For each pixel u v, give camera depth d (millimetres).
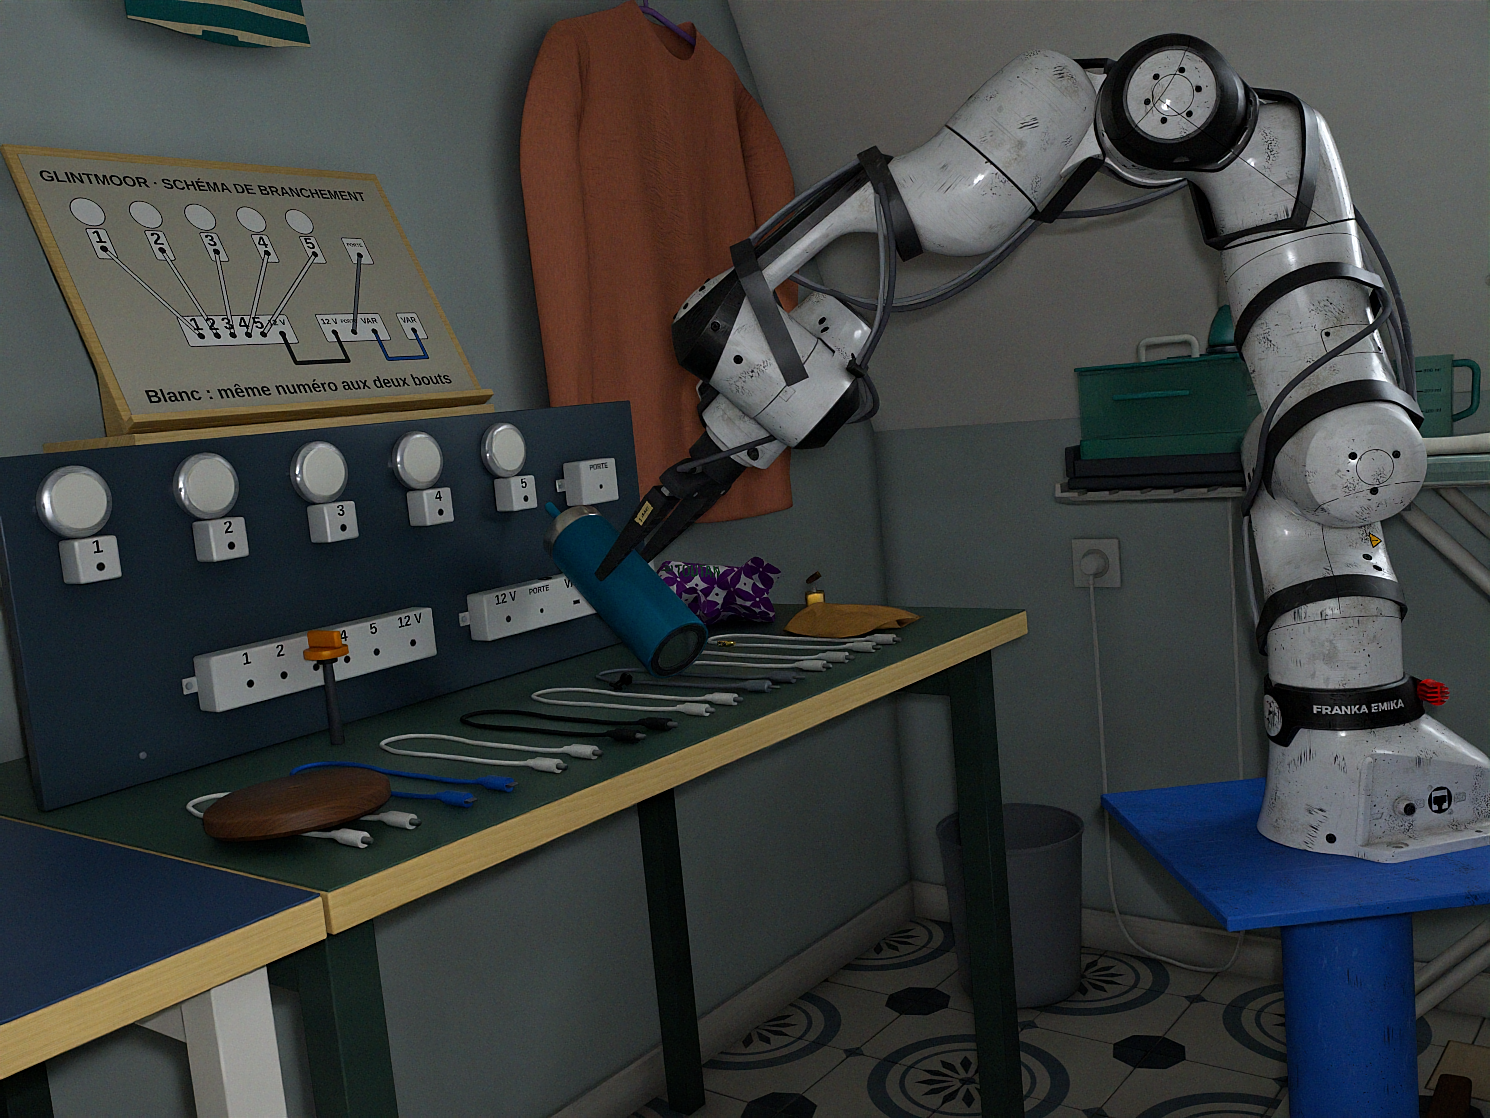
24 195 1320
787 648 1554
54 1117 1406
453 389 1589
